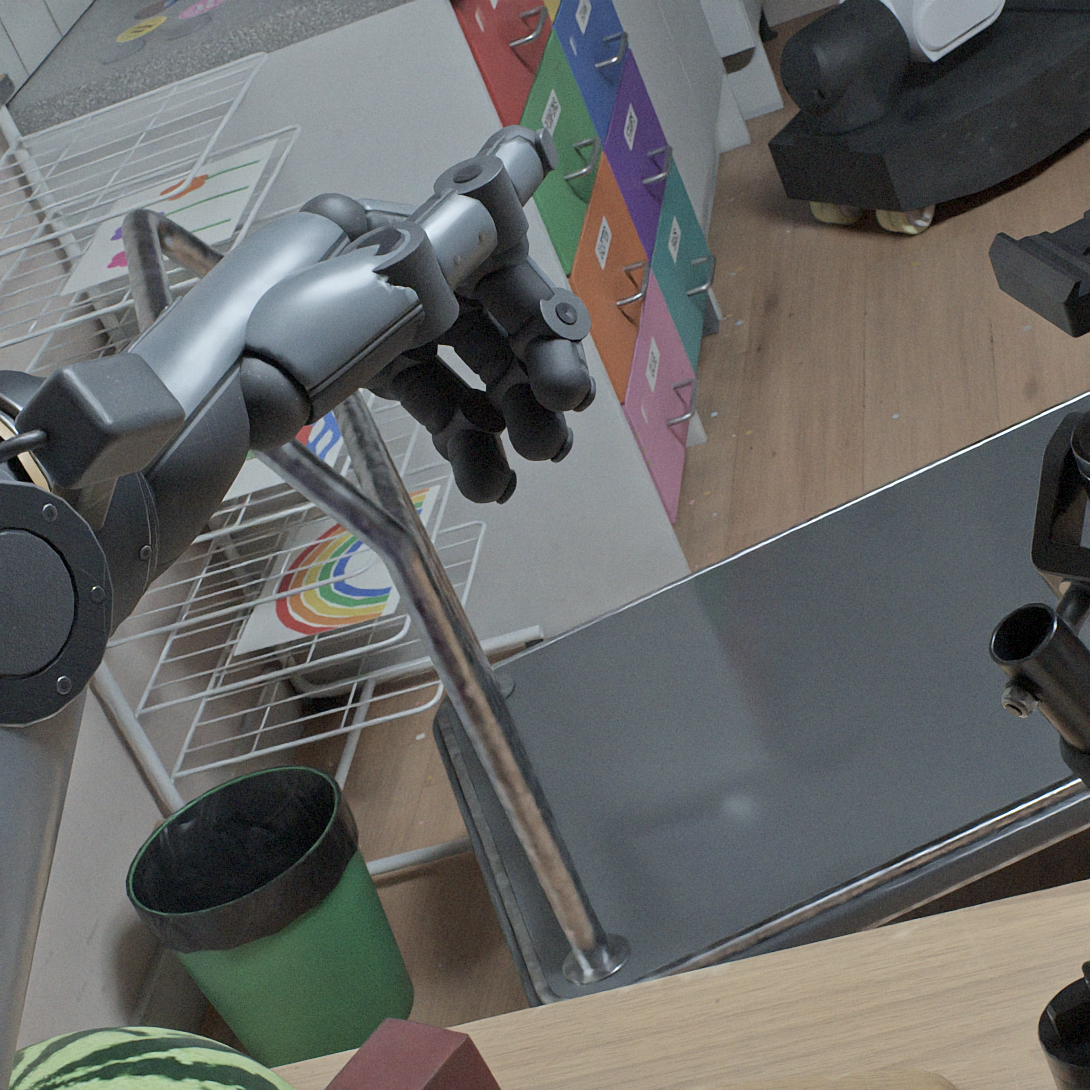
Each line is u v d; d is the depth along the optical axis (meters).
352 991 2.632
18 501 0.434
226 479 0.556
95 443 0.447
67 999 2.623
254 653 3.320
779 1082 0.945
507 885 2.321
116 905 2.778
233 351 0.561
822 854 2.176
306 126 2.979
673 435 3.358
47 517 0.438
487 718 2.035
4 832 0.432
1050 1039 0.904
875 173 3.913
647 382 3.299
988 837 2.127
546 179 3.081
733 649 2.529
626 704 2.517
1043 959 1.011
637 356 3.285
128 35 3.116
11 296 2.937
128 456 0.459
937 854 2.126
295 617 2.924
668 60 4.084
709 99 4.346
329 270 0.576
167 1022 2.785
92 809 2.786
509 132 0.619
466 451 0.650
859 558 2.588
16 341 2.637
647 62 3.913
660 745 2.427
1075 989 0.921
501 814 2.430
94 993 2.680
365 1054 1.044
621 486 3.187
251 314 0.568
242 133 2.993
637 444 3.182
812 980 1.056
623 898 2.233
